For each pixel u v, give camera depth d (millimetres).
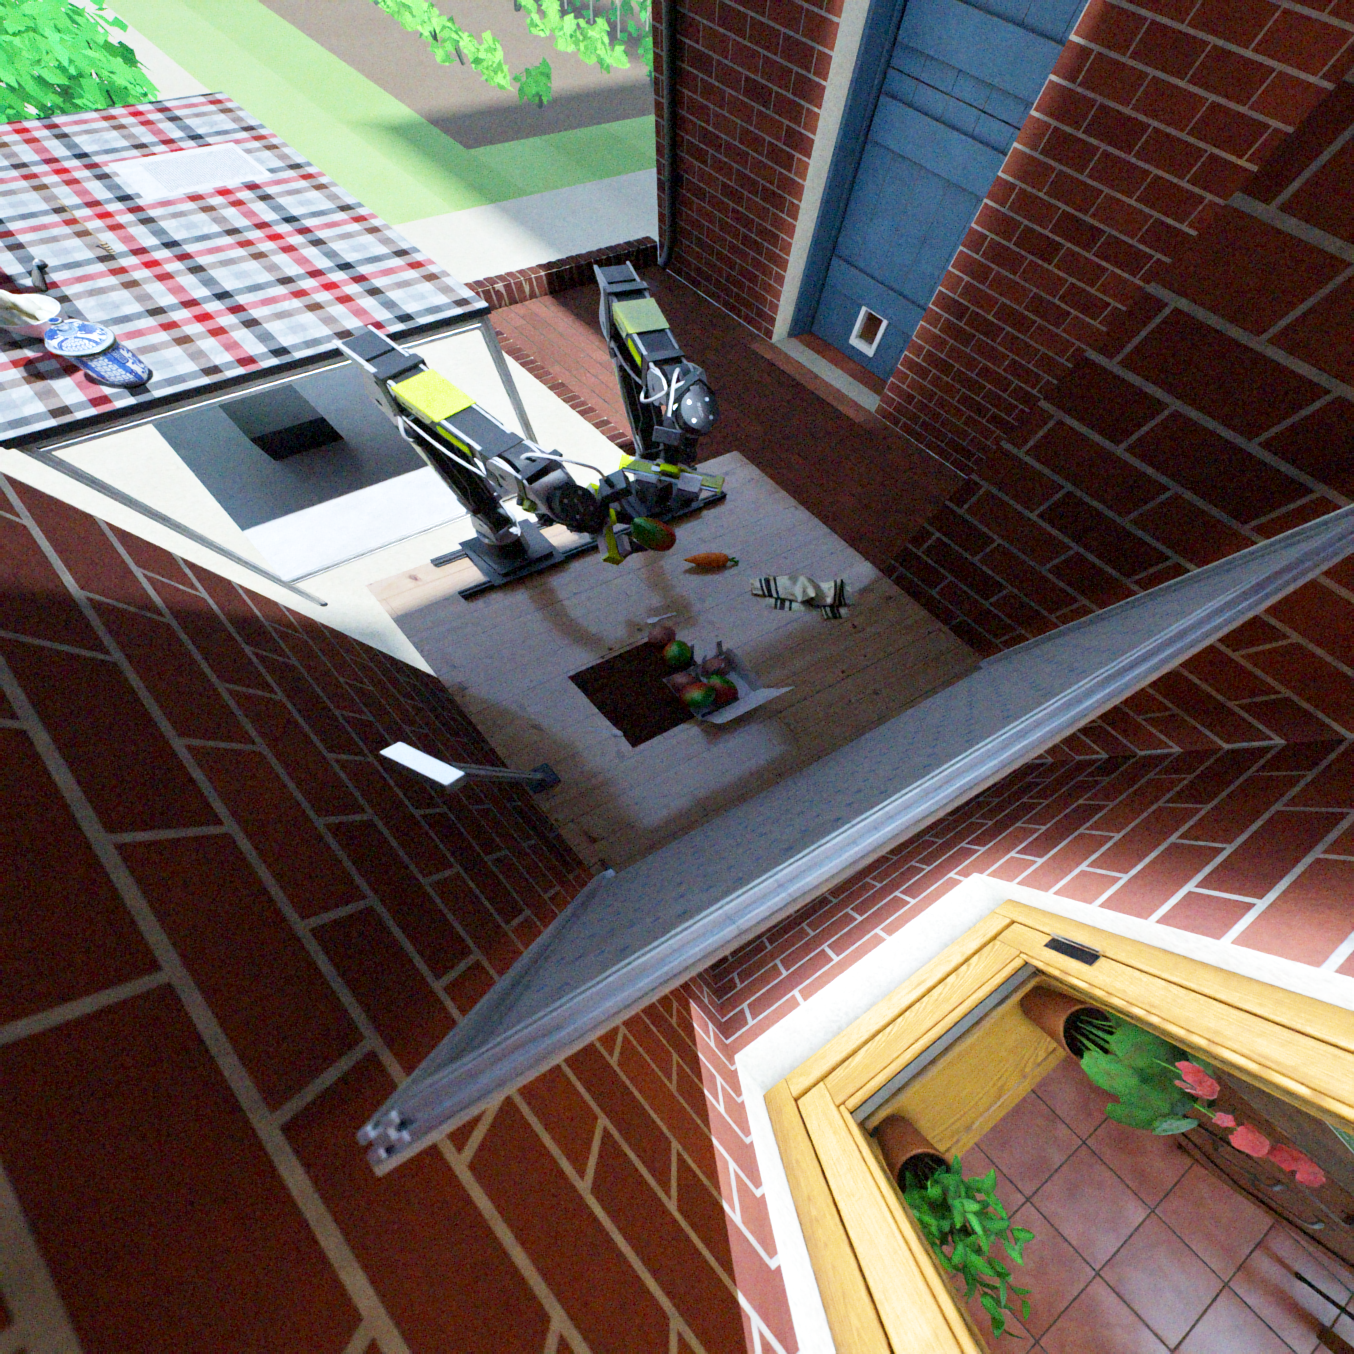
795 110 1895
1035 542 777
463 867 522
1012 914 767
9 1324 127
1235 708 729
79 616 350
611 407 2512
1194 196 1347
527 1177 287
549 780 830
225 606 549
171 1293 151
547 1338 227
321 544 1694
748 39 1843
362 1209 208
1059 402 614
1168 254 1457
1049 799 964
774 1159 560
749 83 1945
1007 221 1670
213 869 278
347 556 1689
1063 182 1509
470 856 556
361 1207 209
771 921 237
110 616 377
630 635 957
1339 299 409
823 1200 495
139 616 407
